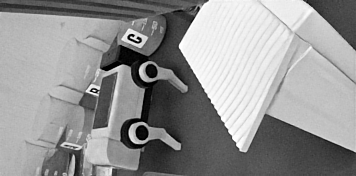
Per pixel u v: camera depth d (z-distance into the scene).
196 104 0.344
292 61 0.120
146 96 0.344
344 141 0.177
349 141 0.179
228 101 0.141
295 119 0.143
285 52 0.114
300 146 0.236
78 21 0.519
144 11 0.071
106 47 0.565
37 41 0.509
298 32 0.112
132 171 0.398
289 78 0.125
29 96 0.555
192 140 0.332
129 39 0.410
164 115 0.382
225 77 0.146
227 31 0.148
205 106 0.333
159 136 0.326
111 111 0.317
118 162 0.307
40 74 0.542
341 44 0.124
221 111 0.145
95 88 0.446
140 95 0.338
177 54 0.400
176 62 0.397
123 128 0.313
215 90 0.151
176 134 0.354
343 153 0.208
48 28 0.505
